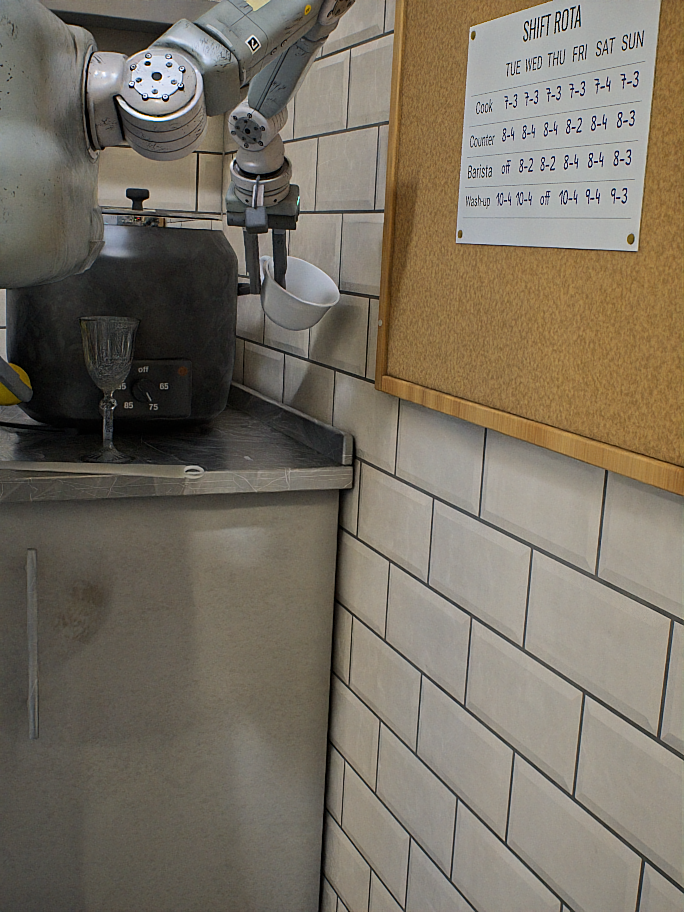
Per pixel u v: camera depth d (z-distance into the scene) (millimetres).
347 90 1391
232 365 1588
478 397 1076
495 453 1073
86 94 896
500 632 1079
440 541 1187
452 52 1103
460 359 1108
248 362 1799
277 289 1333
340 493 1448
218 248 1510
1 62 703
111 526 1316
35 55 722
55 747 1344
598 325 891
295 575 1424
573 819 966
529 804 1033
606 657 915
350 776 1445
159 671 1378
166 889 1444
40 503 1278
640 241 837
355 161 1370
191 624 1382
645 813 871
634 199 840
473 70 1062
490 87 1034
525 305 992
